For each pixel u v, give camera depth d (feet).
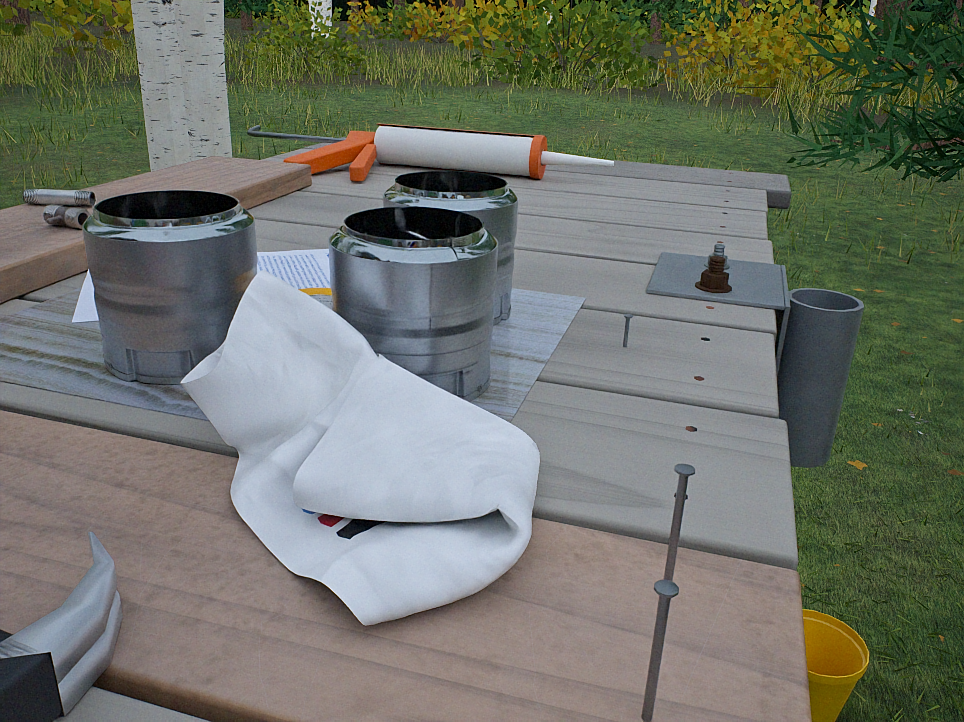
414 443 1.163
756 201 3.283
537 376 1.608
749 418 1.479
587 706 0.847
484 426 1.230
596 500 1.209
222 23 12.997
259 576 1.020
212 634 0.924
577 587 1.023
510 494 1.008
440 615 0.967
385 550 0.987
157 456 1.279
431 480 1.058
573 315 1.943
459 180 1.948
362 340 1.312
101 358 1.610
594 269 2.314
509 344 1.758
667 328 1.894
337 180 3.361
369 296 1.372
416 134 3.592
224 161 3.207
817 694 3.996
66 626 0.805
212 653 0.897
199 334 1.487
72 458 1.264
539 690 0.865
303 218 2.741
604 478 1.268
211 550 1.065
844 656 4.259
